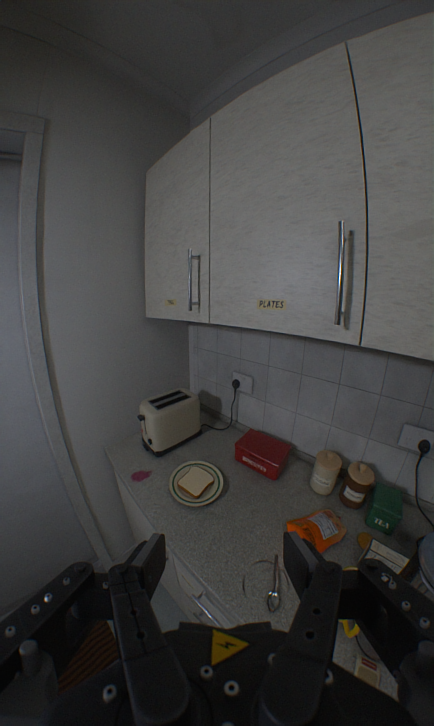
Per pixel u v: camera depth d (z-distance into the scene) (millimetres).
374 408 536
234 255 495
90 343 749
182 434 841
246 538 467
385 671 128
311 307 383
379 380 516
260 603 308
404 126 172
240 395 949
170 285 710
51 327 619
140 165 735
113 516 923
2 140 348
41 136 408
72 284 652
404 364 454
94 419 803
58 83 374
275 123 331
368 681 125
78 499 751
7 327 585
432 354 230
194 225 575
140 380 965
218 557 419
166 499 591
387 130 194
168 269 704
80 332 710
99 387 806
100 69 452
